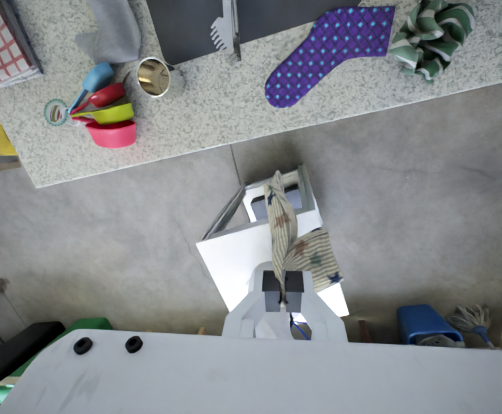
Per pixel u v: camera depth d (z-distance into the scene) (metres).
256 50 0.496
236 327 0.110
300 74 0.495
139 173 1.598
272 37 0.484
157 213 1.685
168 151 0.599
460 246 1.461
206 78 0.529
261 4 0.466
